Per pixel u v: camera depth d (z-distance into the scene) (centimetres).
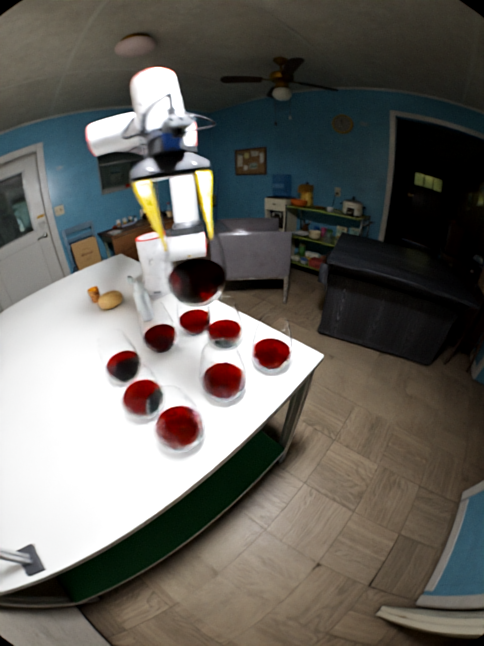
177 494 30.3
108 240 230.1
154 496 29.6
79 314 76.4
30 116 87.2
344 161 193.7
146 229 226.9
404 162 372.6
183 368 54.2
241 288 250.2
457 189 308.9
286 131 212.7
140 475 32.5
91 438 37.3
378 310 143.3
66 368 53.2
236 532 73.3
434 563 36.0
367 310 147.9
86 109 137.2
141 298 64.5
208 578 53.8
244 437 39.6
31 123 99.2
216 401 46.4
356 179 197.1
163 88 19.8
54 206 178.3
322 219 252.7
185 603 41.6
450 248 223.2
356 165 187.6
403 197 427.8
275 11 34.8
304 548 64.3
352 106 145.7
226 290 247.5
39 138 119.4
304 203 221.6
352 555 56.7
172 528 59.0
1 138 81.6
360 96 131.8
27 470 27.5
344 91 137.9
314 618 32.4
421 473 81.4
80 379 50.3
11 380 47.2
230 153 282.3
